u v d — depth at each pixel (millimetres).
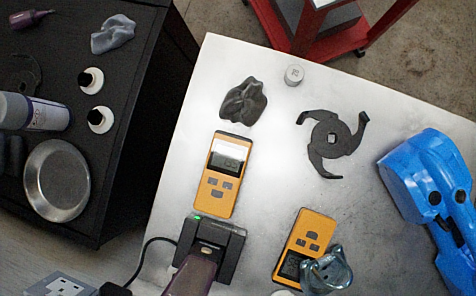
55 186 538
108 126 526
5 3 551
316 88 516
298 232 495
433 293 504
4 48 552
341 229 515
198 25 1393
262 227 523
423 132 444
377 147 510
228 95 493
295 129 518
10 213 636
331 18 1042
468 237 372
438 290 503
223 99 525
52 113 471
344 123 500
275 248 522
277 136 520
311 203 518
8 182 551
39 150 522
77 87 540
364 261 512
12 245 513
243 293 526
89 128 538
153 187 800
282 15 1061
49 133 544
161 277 534
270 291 523
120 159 531
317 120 516
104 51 528
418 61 1331
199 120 528
